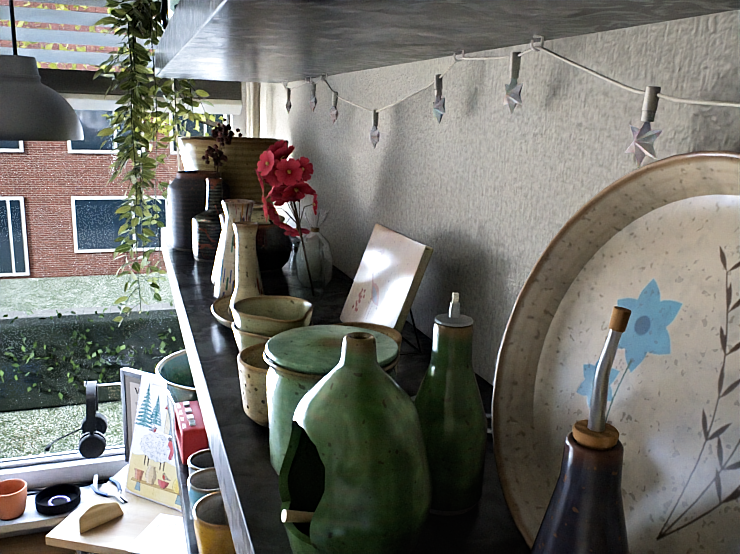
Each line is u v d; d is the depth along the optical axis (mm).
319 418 348
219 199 1138
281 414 450
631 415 397
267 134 1652
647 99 403
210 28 539
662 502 361
